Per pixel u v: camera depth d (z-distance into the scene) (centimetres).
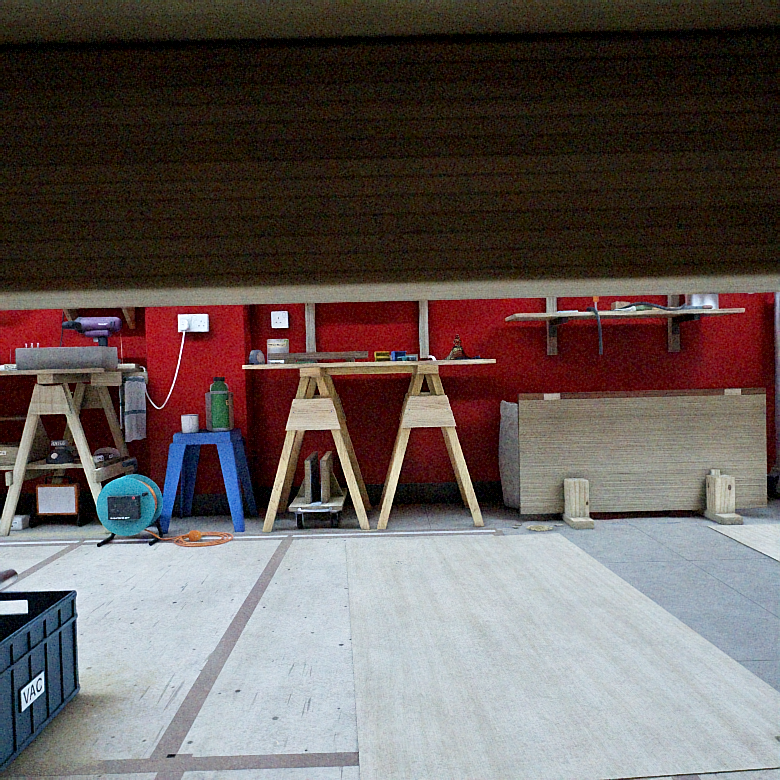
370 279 13.3
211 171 13.2
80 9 12.0
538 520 341.1
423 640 192.7
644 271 13.3
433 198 13.2
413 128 13.2
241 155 13.2
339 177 13.2
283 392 388.5
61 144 13.1
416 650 186.0
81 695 165.1
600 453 337.9
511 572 254.5
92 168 13.1
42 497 353.0
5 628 164.7
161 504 321.1
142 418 358.5
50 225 13.2
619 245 13.3
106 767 134.3
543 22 12.8
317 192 13.2
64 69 13.1
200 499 371.1
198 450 364.3
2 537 332.3
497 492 390.5
